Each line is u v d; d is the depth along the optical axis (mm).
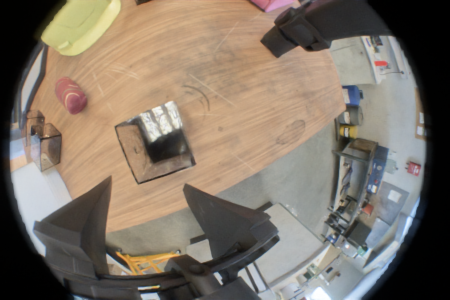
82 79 139
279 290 614
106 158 186
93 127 169
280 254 723
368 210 968
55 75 97
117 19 123
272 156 257
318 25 75
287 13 95
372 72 448
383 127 728
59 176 147
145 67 174
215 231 91
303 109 255
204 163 229
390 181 630
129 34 146
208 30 180
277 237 87
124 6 114
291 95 241
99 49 134
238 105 222
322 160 1504
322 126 280
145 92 184
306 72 240
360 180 1390
